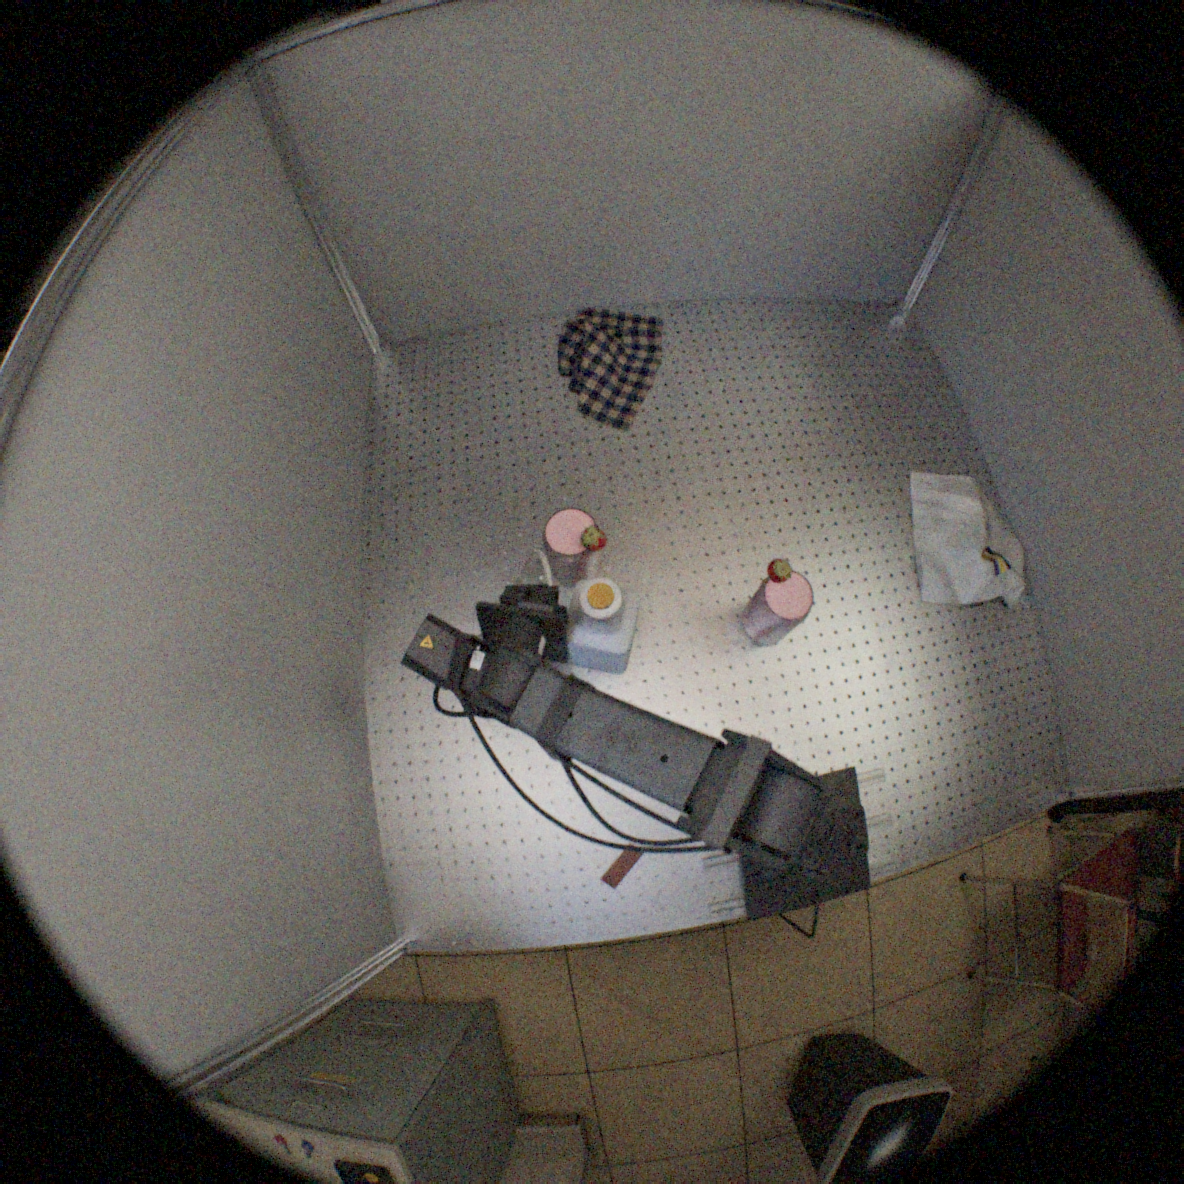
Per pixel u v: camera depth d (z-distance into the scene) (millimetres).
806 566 889
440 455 963
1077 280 550
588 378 974
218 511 494
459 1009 1338
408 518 929
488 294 977
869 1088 914
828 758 801
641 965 1469
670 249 923
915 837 756
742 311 1052
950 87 501
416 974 1460
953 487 899
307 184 633
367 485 951
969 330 885
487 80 542
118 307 306
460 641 561
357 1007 1305
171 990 265
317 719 665
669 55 526
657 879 758
